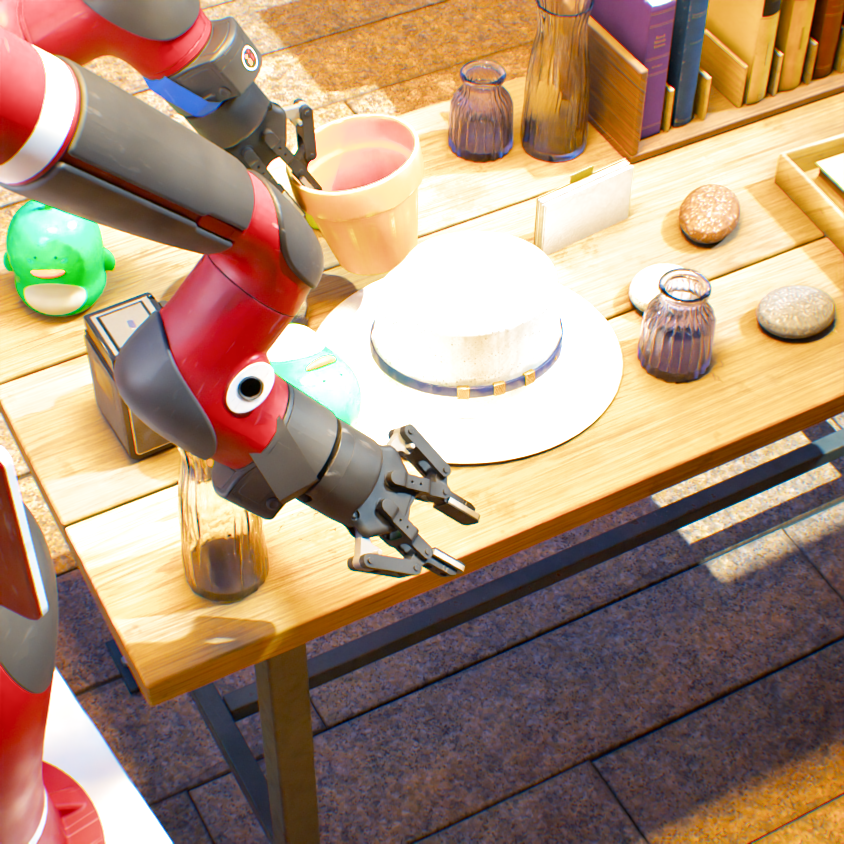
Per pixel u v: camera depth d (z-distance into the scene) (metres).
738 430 1.780
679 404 1.805
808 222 2.009
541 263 1.766
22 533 1.046
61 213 1.820
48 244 1.809
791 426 1.809
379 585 1.638
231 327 1.303
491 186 2.049
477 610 2.342
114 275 1.937
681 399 1.810
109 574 1.645
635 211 2.020
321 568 1.652
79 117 1.087
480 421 1.783
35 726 1.253
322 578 1.644
